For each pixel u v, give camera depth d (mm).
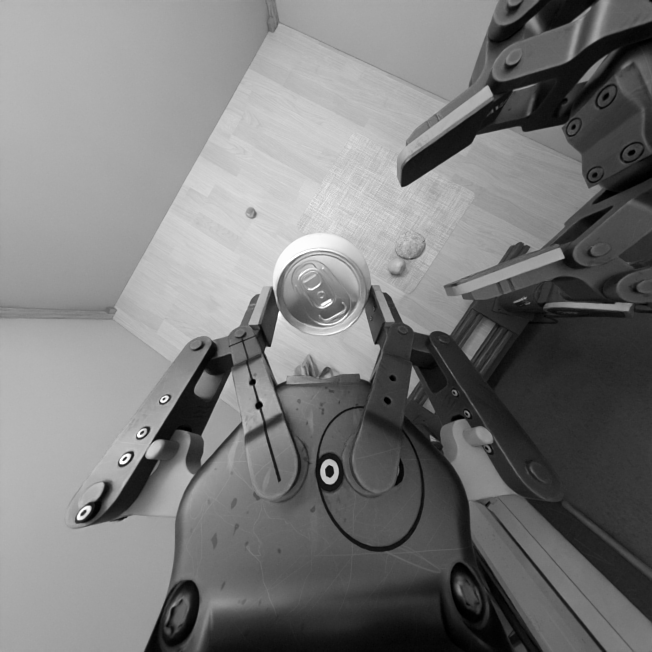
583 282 69
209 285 563
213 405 80
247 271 550
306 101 536
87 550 220
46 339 418
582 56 58
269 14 529
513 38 67
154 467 54
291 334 534
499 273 75
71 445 291
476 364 454
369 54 500
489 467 55
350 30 480
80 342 459
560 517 334
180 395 62
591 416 371
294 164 538
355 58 522
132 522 257
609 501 303
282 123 544
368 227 512
